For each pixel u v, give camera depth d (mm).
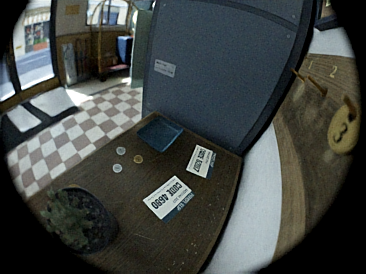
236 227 156
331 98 77
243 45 268
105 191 206
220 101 365
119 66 2453
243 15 232
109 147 309
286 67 229
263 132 339
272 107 287
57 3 914
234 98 338
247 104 323
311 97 127
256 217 131
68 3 1101
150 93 505
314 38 146
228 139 400
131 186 238
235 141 388
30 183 414
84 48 1870
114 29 2345
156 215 194
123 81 2440
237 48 279
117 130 1358
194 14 293
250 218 143
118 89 2131
